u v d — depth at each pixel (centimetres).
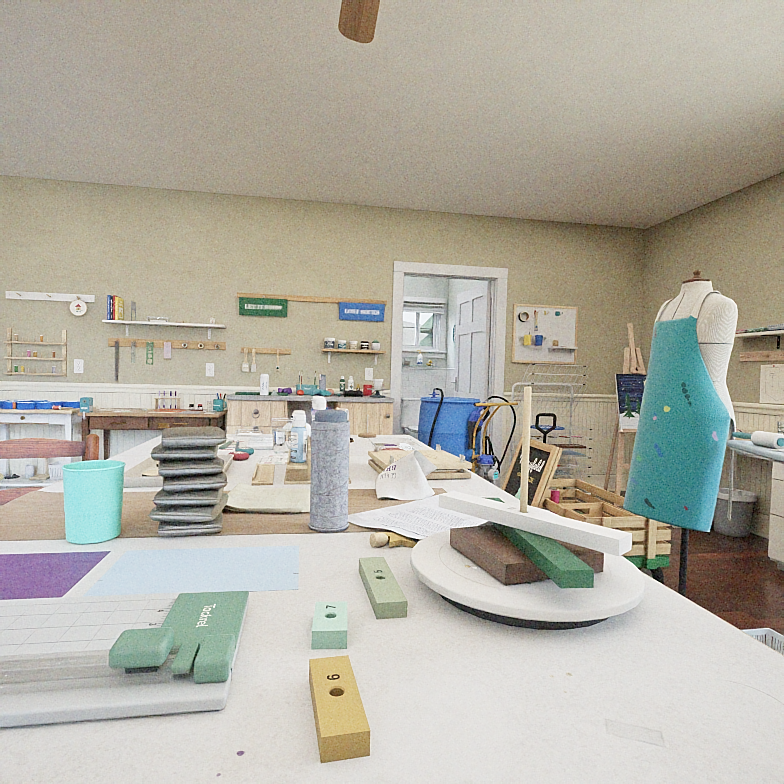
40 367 416.0
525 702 36.7
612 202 430.6
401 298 462.3
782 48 227.6
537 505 272.7
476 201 437.3
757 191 378.9
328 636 43.0
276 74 258.2
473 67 247.8
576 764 30.9
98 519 66.9
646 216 464.8
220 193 434.4
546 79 256.1
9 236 408.7
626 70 246.9
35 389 414.7
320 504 74.0
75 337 419.6
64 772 29.3
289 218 444.7
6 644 40.3
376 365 462.4
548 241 485.7
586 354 496.6
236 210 437.1
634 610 51.9
